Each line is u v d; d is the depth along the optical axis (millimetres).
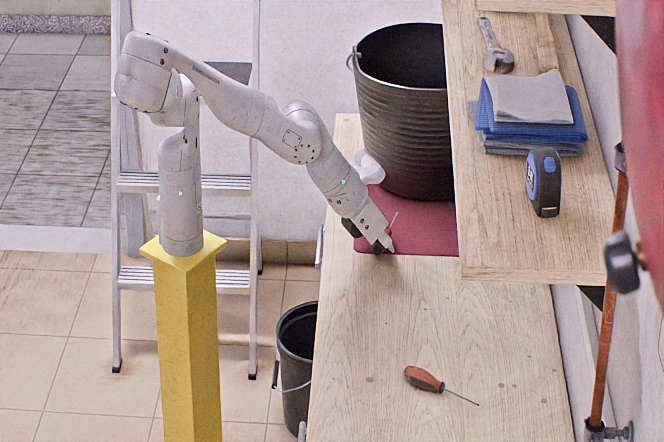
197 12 3869
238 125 2198
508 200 1731
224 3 3854
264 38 3896
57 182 4625
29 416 3547
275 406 3608
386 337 2240
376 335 2244
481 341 2233
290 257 4200
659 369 1442
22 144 4862
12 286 4074
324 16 3858
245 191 3610
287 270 4174
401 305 2320
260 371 3737
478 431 2036
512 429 2040
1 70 5409
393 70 2766
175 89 2292
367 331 2254
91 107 5123
